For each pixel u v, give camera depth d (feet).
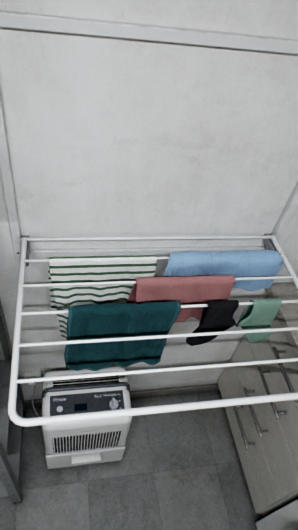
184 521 5.442
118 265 3.423
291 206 3.648
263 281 3.843
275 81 2.784
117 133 2.907
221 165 3.268
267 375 4.893
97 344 3.297
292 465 4.395
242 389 5.623
